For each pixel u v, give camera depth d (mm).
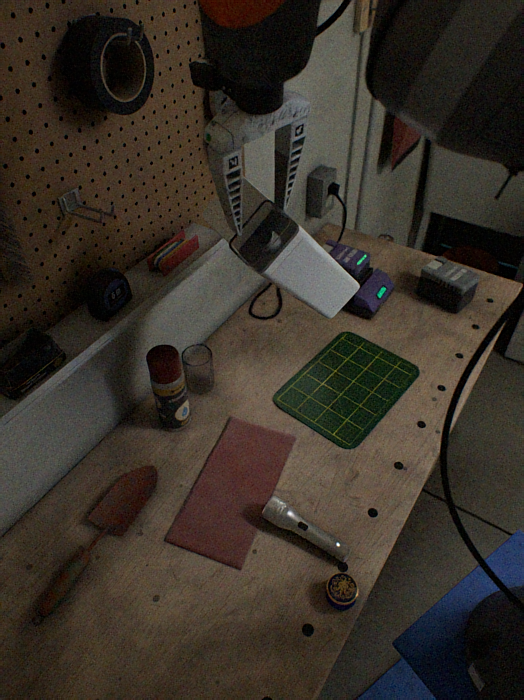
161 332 1162
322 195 1473
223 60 475
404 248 1590
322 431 1123
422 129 410
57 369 789
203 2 443
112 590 903
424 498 2002
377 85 406
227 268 1293
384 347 1299
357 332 1338
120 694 796
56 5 661
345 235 1645
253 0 418
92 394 1044
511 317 2701
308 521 951
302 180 1449
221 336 1338
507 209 2233
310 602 883
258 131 544
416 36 356
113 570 927
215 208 728
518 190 2157
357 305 1364
